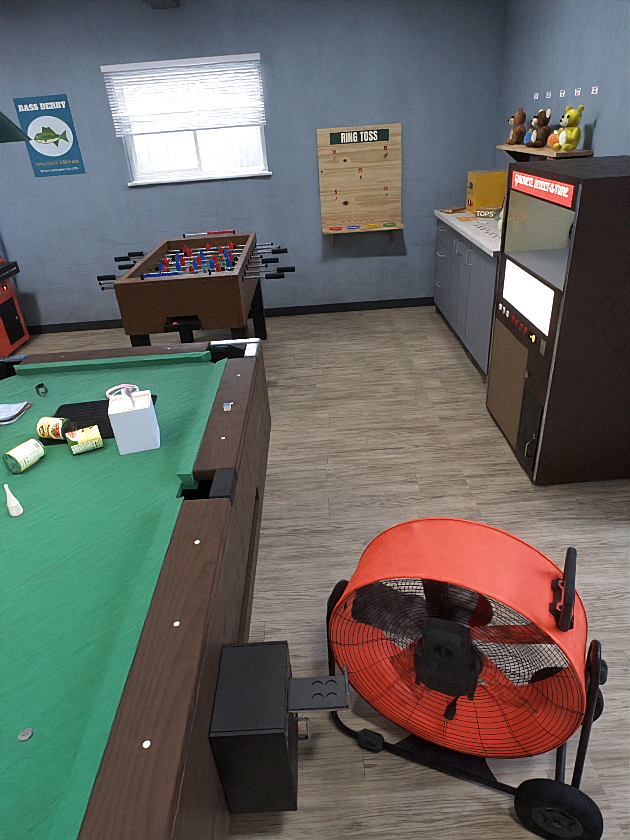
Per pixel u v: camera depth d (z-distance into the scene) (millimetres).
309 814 1503
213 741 1067
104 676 1015
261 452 2260
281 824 1486
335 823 1479
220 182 4754
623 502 2571
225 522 1389
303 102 4467
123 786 836
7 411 2097
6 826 832
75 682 1049
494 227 3857
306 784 1573
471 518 2546
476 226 3931
